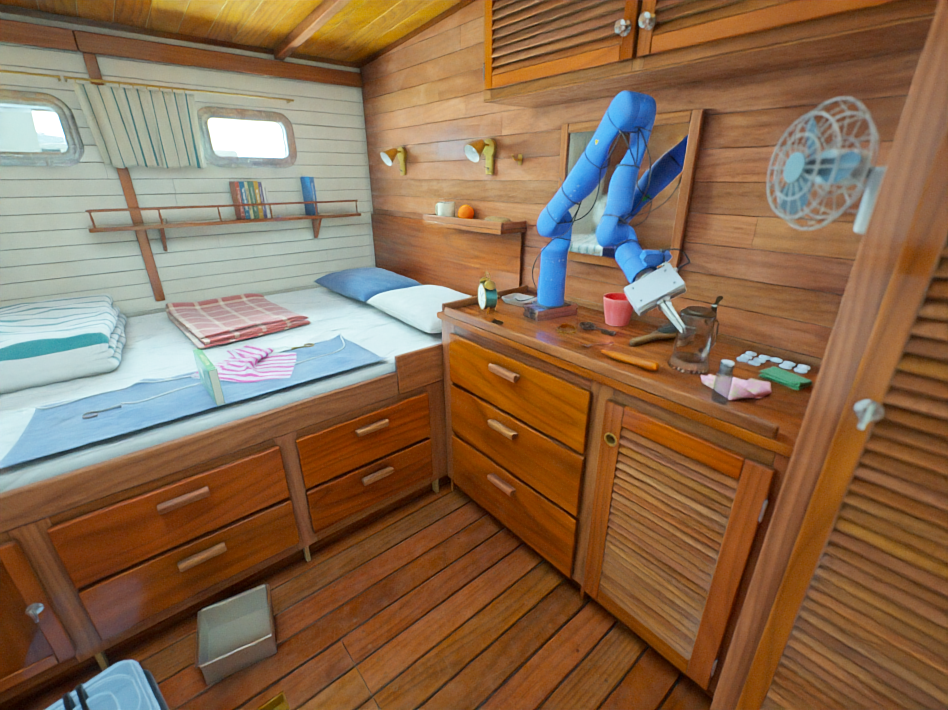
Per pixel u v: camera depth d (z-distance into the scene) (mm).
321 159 2556
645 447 1096
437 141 2171
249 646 1261
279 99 2250
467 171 2057
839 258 1090
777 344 1241
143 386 1407
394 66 2287
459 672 1282
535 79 1322
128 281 2141
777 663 808
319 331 1943
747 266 1249
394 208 2639
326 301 2429
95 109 1836
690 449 992
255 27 1970
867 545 659
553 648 1340
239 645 1349
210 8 1769
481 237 2067
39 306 1744
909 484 602
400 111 2346
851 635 707
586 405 1199
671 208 1362
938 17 490
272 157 2369
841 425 638
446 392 1795
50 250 1934
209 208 2270
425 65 2098
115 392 1380
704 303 1368
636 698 1211
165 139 2011
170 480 1231
